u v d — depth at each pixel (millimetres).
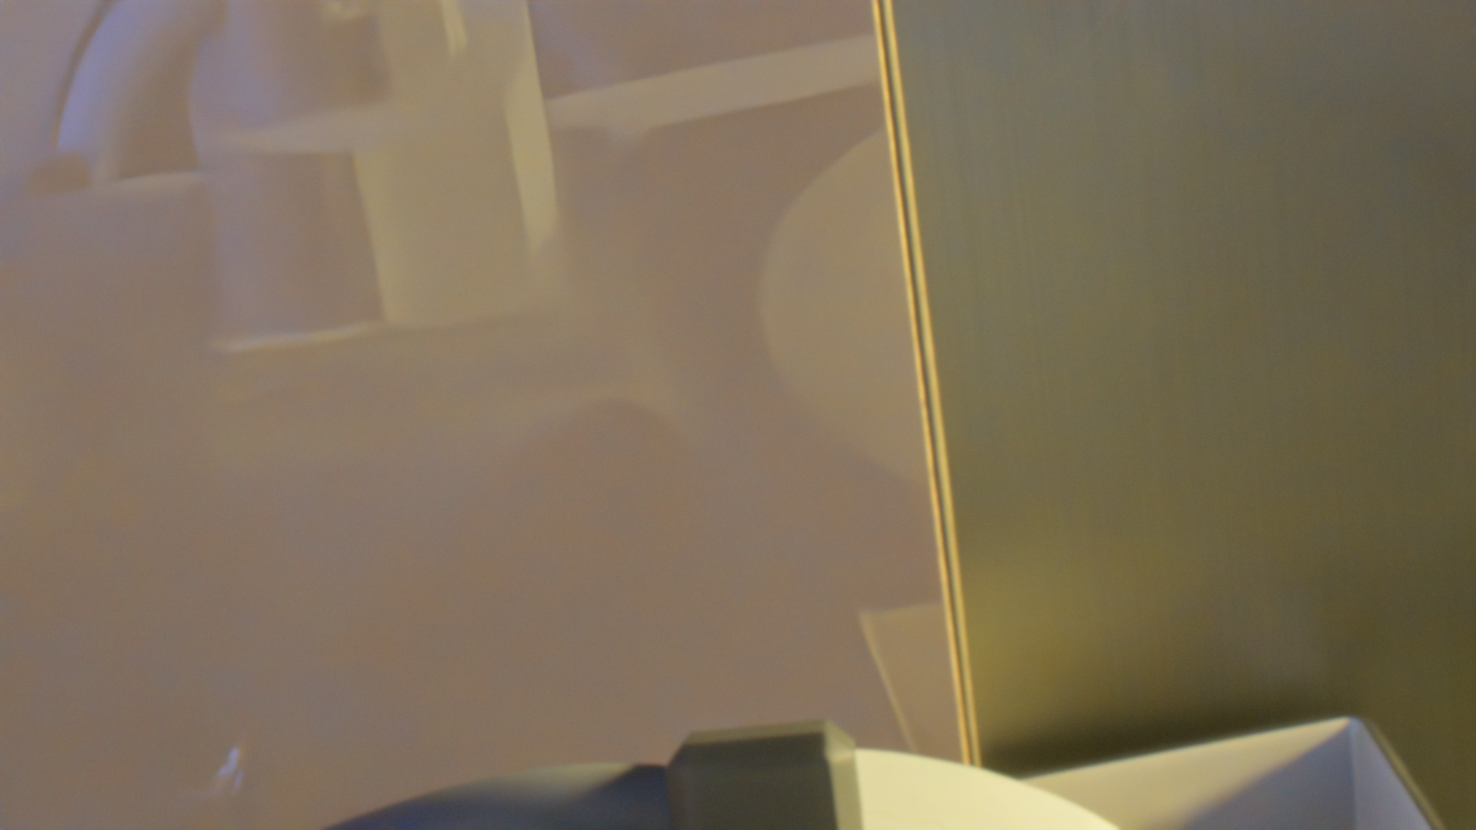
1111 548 573
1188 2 530
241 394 542
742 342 546
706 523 560
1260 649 585
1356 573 580
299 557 556
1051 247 547
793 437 554
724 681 574
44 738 567
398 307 537
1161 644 583
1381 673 589
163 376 539
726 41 522
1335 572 579
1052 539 571
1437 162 546
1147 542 573
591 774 190
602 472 554
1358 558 578
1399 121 542
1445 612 585
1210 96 537
